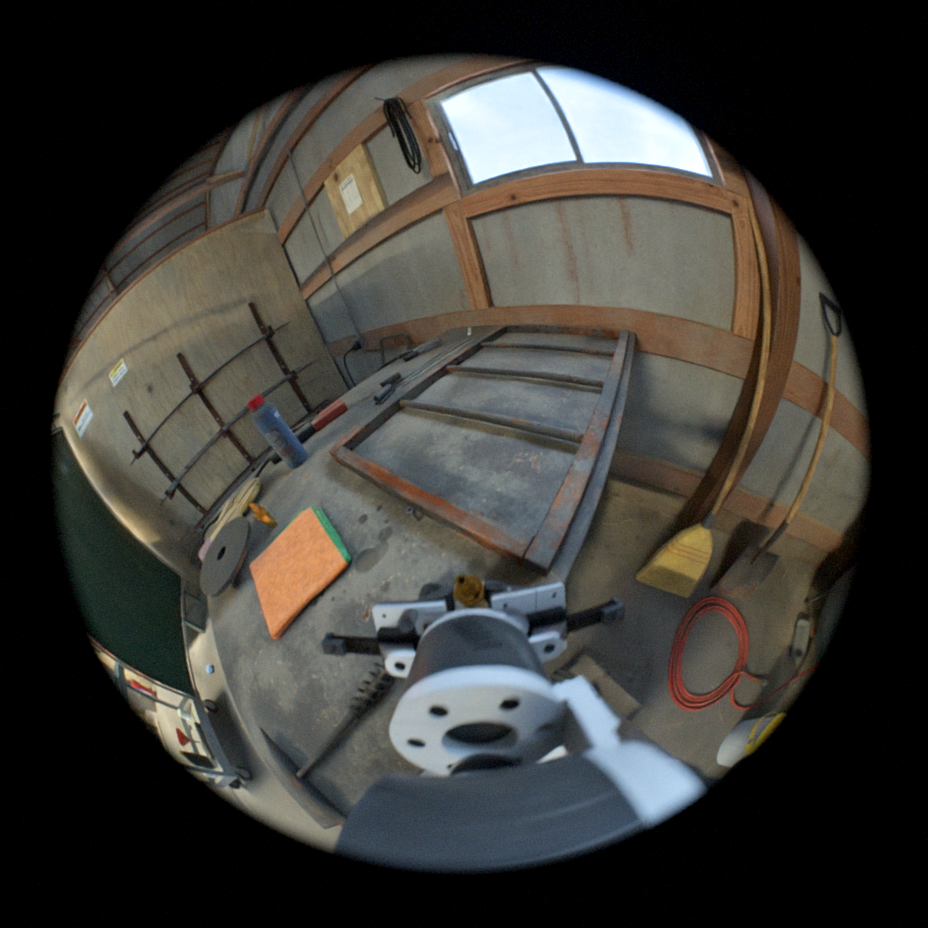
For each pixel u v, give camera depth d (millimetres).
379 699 139
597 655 651
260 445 1640
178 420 989
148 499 810
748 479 554
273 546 302
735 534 678
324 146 375
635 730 201
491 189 467
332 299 1399
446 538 260
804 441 256
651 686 467
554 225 506
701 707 269
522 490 280
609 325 632
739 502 604
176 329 750
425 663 64
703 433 641
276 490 429
